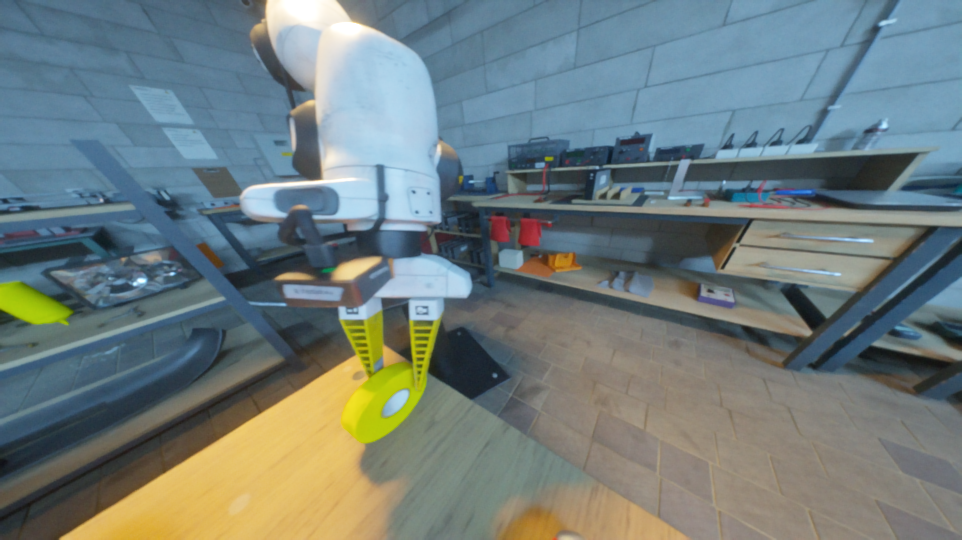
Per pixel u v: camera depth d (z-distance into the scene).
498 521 0.158
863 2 0.794
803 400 0.837
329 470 0.192
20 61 1.439
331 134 0.158
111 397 0.881
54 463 0.686
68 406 0.837
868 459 0.669
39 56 1.476
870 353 1.006
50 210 0.600
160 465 0.770
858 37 0.828
